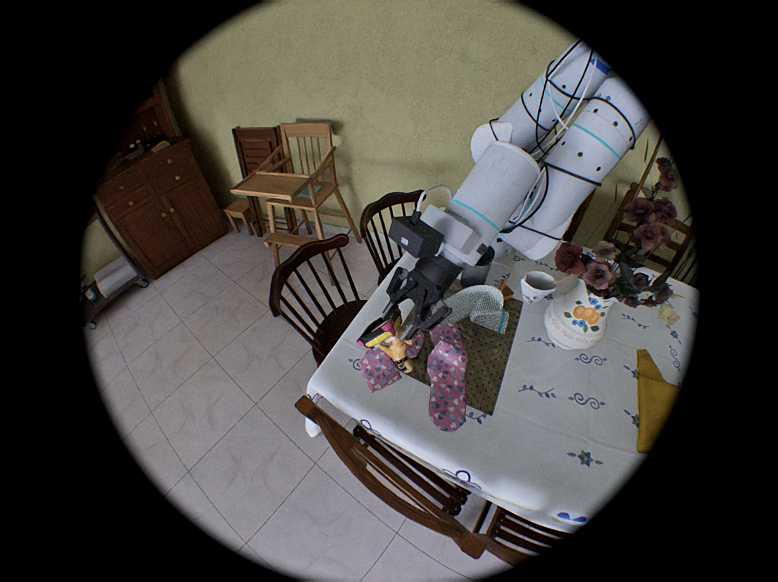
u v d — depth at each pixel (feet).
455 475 1.727
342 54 4.388
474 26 3.555
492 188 1.308
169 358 4.999
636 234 1.606
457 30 3.668
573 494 1.476
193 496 3.349
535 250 1.658
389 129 5.165
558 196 1.450
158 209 5.878
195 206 6.633
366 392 2.063
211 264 6.926
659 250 4.978
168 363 4.921
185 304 5.983
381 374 2.133
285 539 3.069
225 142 6.489
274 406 4.367
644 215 1.544
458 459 1.705
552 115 1.659
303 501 3.417
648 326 2.327
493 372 2.133
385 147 5.456
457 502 2.296
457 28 3.647
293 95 5.174
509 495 1.563
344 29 4.070
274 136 5.685
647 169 1.439
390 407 1.976
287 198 4.302
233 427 4.119
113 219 5.077
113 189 4.839
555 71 1.407
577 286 1.952
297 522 3.230
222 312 5.788
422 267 1.508
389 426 1.886
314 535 3.123
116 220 5.148
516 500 1.552
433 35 3.818
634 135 1.173
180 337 5.348
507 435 1.803
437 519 1.578
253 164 6.282
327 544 3.050
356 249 7.100
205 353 5.081
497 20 3.386
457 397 1.981
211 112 5.942
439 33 3.772
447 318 2.497
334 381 2.122
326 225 7.494
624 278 1.500
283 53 4.597
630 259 1.706
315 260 6.857
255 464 3.743
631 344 2.215
